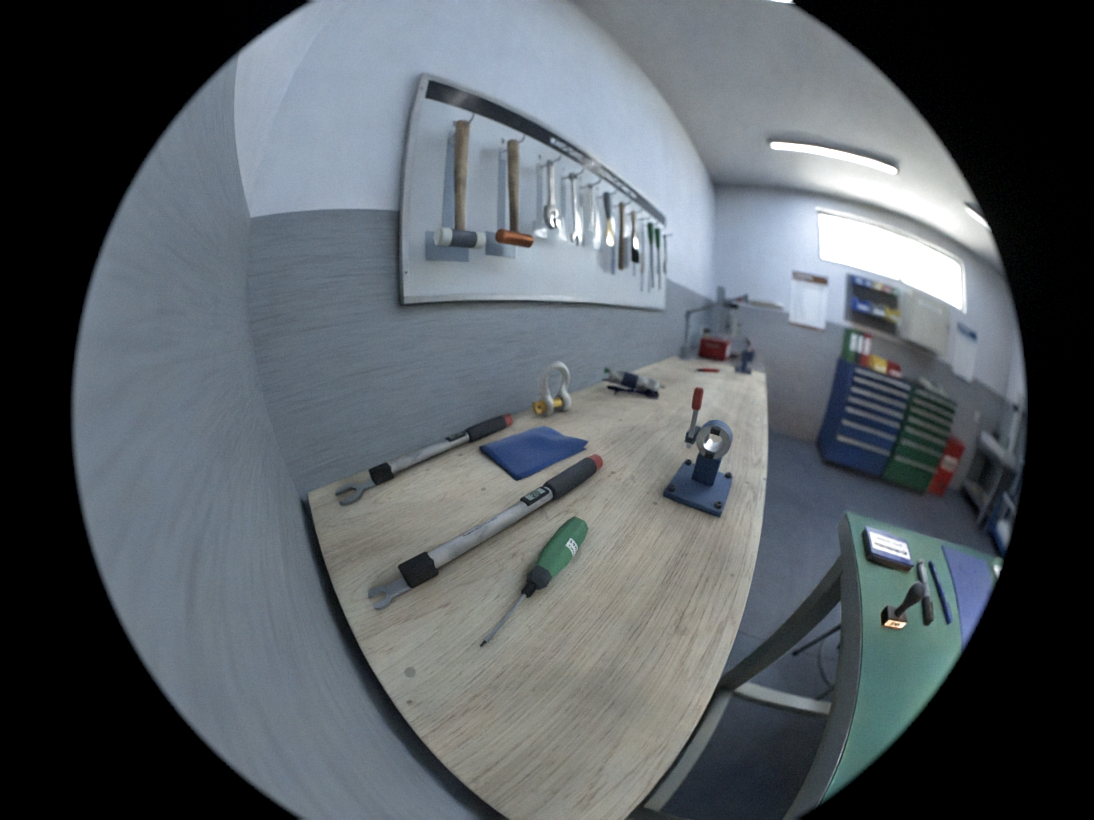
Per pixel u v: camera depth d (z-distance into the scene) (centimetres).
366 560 27.9
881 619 10.8
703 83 73.9
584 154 67.1
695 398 37.8
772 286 222.6
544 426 65.7
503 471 49.2
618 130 78.1
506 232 50.4
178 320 5.6
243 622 5.2
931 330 86.2
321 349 37.3
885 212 91.1
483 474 48.1
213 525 6.8
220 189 6.8
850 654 10.8
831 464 182.0
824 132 60.9
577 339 91.2
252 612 6.6
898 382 116.4
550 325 79.6
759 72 43.0
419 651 18.5
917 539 16.6
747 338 259.7
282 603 10.9
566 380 74.8
